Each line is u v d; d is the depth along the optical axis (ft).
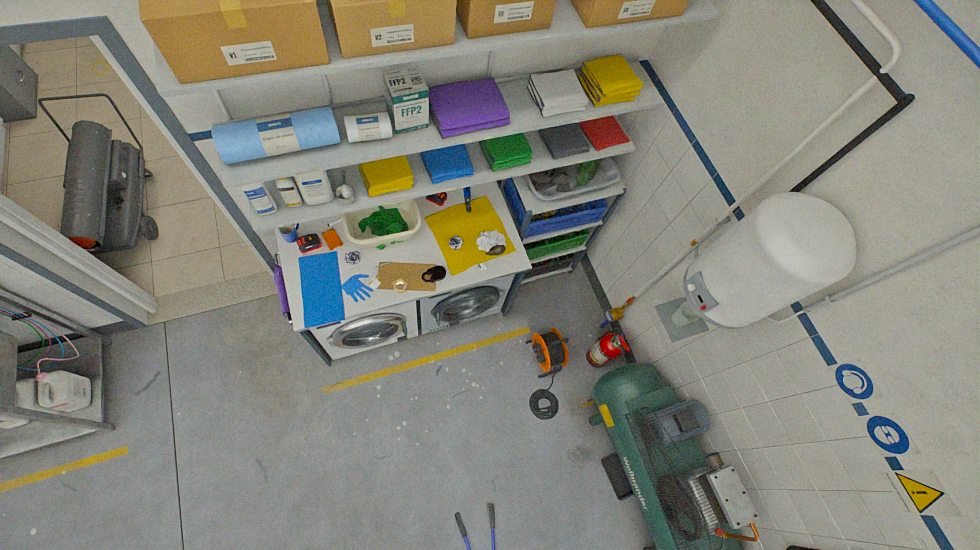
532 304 11.282
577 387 10.569
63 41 12.861
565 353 9.953
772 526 7.587
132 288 9.317
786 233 4.745
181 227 11.022
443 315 9.517
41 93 12.086
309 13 4.037
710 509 7.496
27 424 8.609
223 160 5.389
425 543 8.953
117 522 8.510
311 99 6.112
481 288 8.960
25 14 4.234
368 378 10.100
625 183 9.090
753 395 7.234
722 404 8.003
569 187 8.280
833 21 4.542
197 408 9.452
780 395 6.713
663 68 7.280
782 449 6.945
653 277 8.606
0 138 11.111
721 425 8.175
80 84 12.344
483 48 4.934
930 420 4.857
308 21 4.098
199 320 10.180
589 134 7.851
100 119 11.975
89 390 8.902
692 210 7.477
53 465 8.755
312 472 9.223
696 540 7.199
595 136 7.838
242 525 8.720
